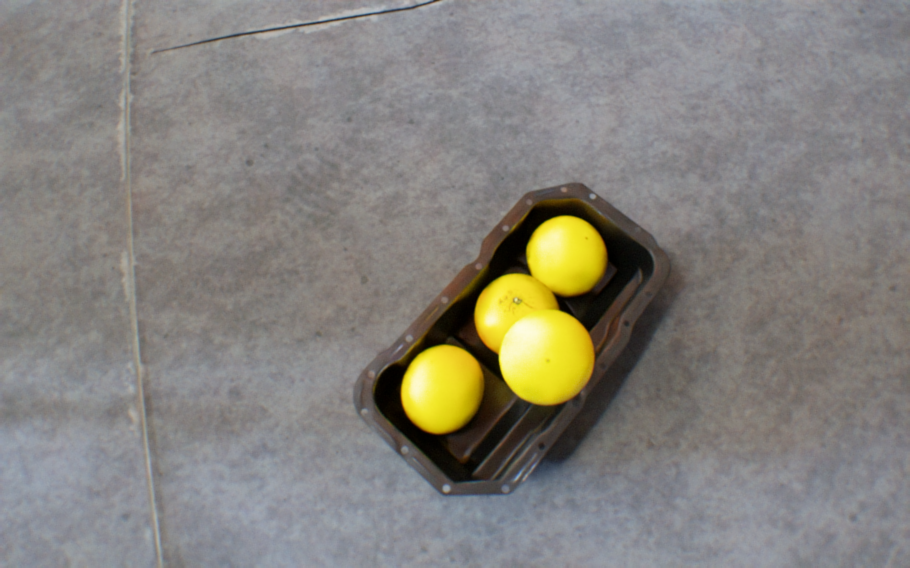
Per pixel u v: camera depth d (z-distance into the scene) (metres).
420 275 1.012
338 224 1.057
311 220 1.062
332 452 0.886
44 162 1.131
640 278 0.933
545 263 0.900
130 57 1.241
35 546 0.816
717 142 1.106
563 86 1.171
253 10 1.284
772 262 0.998
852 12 1.240
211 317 0.988
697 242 1.020
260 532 0.834
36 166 1.127
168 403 0.926
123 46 1.255
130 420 0.908
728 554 0.796
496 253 0.922
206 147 1.137
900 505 0.806
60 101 1.197
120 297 1.004
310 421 0.908
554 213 0.975
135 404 0.920
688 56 1.196
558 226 0.920
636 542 0.812
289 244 1.043
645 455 0.869
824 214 1.033
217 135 1.147
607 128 1.127
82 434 0.897
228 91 1.192
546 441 0.777
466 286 0.880
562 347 0.762
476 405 0.833
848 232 1.015
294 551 0.820
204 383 0.939
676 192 1.064
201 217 1.072
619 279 0.964
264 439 0.896
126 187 1.102
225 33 1.259
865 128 1.109
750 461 0.855
